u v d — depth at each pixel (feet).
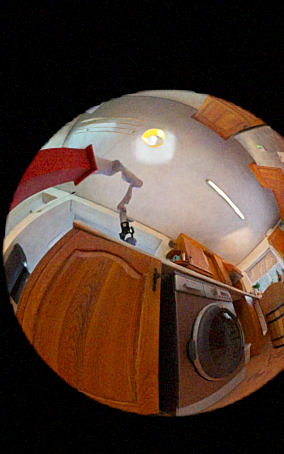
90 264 1.004
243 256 8.748
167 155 3.752
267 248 6.549
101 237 1.399
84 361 0.254
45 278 0.494
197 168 4.215
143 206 5.821
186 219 6.440
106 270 1.079
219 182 4.636
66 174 0.403
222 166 3.889
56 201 3.028
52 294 0.479
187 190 5.170
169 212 6.129
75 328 0.449
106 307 0.784
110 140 2.537
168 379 0.533
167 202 5.693
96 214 5.179
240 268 9.017
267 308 1.996
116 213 5.840
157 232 6.983
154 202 5.678
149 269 1.432
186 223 6.634
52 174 0.217
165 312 1.428
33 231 1.637
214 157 3.576
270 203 4.717
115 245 1.434
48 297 0.427
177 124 2.176
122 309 0.858
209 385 0.365
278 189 2.187
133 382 0.300
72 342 0.327
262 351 1.081
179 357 0.717
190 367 0.627
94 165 0.645
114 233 7.023
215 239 7.459
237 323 1.498
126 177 1.784
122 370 0.372
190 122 1.965
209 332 0.998
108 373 0.281
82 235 1.200
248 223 6.306
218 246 7.917
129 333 0.710
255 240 7.364
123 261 1.337
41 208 1.967
